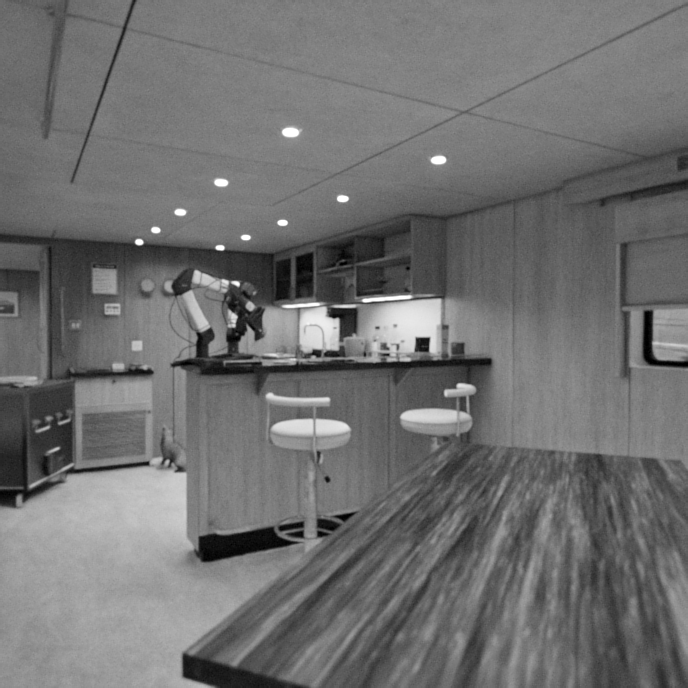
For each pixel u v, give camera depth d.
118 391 4.716
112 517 3.551
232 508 2.894
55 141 2.277
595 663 0.562
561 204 3.010
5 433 3.725
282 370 2.783
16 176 2.805
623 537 0.902
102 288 4.913
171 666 1.988
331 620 0.644
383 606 0.677
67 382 4.279
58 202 3.384
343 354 4.783
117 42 1.487
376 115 1.992
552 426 3.072
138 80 1.714
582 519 0.987
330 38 1.464
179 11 1.340
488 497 1.115
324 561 0.807
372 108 1.928
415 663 0.561
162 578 2.687
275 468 3.006
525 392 3.235
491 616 0.654
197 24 1.398
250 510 2.942
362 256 4.283
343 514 3.212
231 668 0.557
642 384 2.625
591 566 0.792
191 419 2.905
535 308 3.167
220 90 1.785
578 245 2.920
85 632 2.209
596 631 0.622
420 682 0.531
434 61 1.588
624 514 1.014
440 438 2.890
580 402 2.917
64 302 4.775
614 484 1.210
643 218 2.547
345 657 0.571
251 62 1.597
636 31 1.426
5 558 2.916
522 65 1.611
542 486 1.194
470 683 0.530
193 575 2.720
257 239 4.776
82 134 2.196
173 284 2.663
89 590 2.562
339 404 3.190
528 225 3.206
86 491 4.114
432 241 3.786
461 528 0.941
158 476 4.534
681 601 0.691
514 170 2.679
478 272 3.559
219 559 2.896
